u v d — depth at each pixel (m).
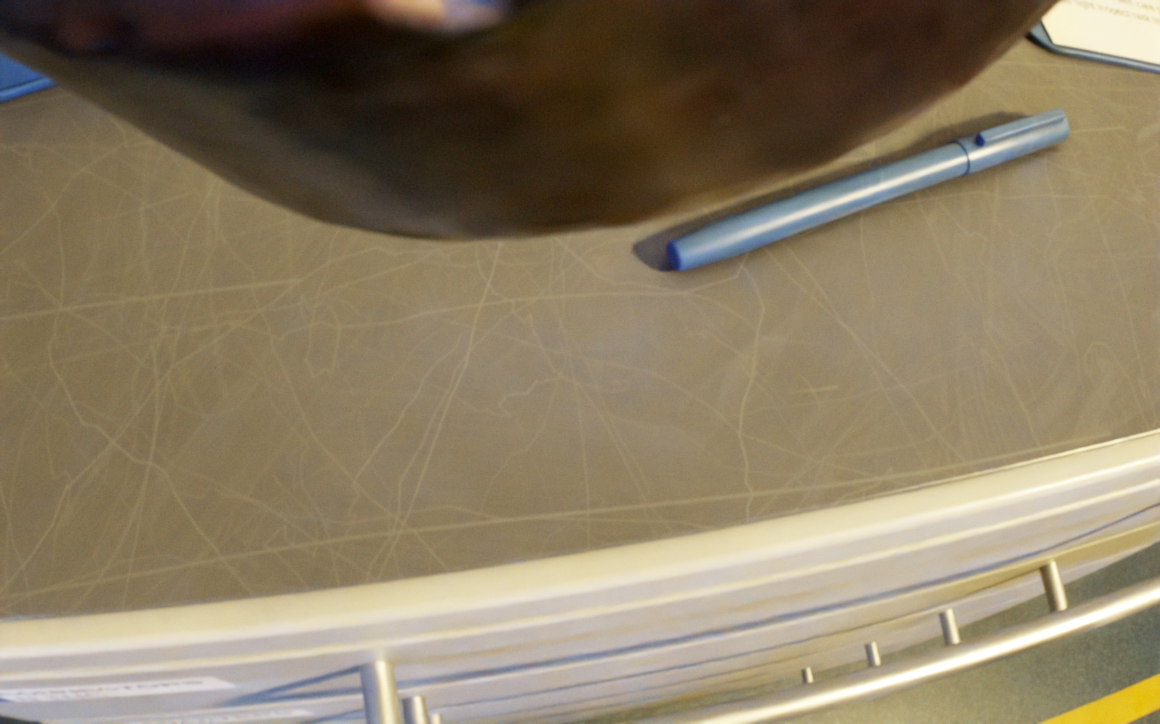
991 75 0.258
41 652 0.190
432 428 0.209
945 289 0.226
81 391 0.210
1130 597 0.294
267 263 0.224
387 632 0.210
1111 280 0.230
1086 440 0.211
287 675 0.289
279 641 0.203
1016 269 0.230
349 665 0.284
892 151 0.243
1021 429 0.212
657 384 0.214
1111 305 0.227
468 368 0.215
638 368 0.216
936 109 0.250
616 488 0.205
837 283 0.226
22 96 0.246
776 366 0.217
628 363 0.216
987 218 0.236
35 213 0.230
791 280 0.226
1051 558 0.419
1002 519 0.228
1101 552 0.479
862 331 0.221
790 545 0.204
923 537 0.224
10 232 0.228
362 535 0.200
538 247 0.227
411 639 0.258
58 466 0.203
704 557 0.202
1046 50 0.265
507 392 0.213
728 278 0.225
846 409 0.213
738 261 0.227
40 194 0.232
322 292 0.221
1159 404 0.216
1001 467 0.208
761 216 0.221
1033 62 0.262
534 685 0.449
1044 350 0.221
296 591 0.195
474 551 0.199
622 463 0.207
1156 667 1.100
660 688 0.663
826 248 0.230
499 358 0.216
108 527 0.198
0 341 0.215
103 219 0.229
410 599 0.198
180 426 0.208
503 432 0.209
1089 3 0.272
